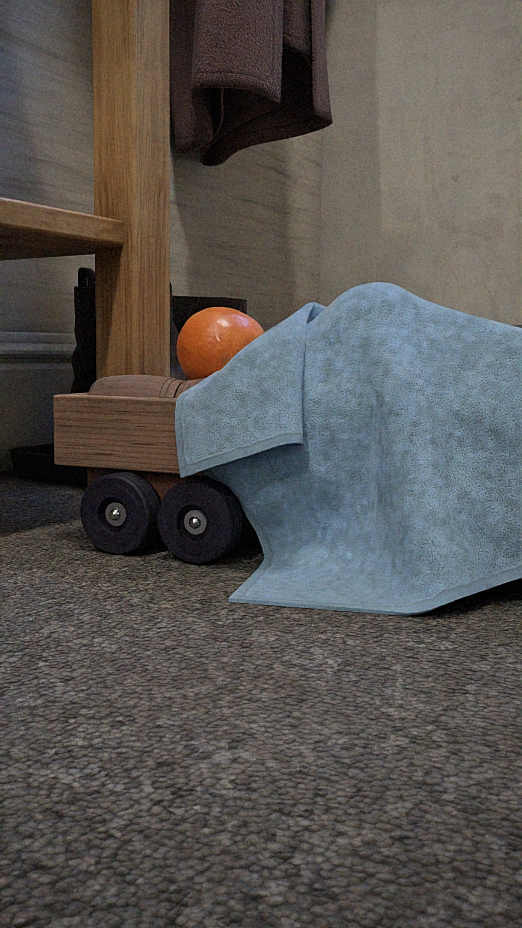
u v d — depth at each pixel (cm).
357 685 33.0
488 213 125.5
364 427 47.1
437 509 43.2
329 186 139.1
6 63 85.7
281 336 49.4
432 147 129.1
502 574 43.5
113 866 21.2
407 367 46.4
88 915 19.4
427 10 127.3
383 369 46.4
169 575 48.7
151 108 59.7
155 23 59.4
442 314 47.9
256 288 126.4
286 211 131.6
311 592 44.9
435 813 23.9
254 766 26.4
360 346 47.8
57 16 90.7
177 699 31.4
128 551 53.0
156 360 62.4
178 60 103.5
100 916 19.3
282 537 51.2
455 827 23.2
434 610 42.7
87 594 44.7
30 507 68.9
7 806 23.9
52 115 91.2
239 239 121.8
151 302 61.4
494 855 21.9
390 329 47.4
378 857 21.7
